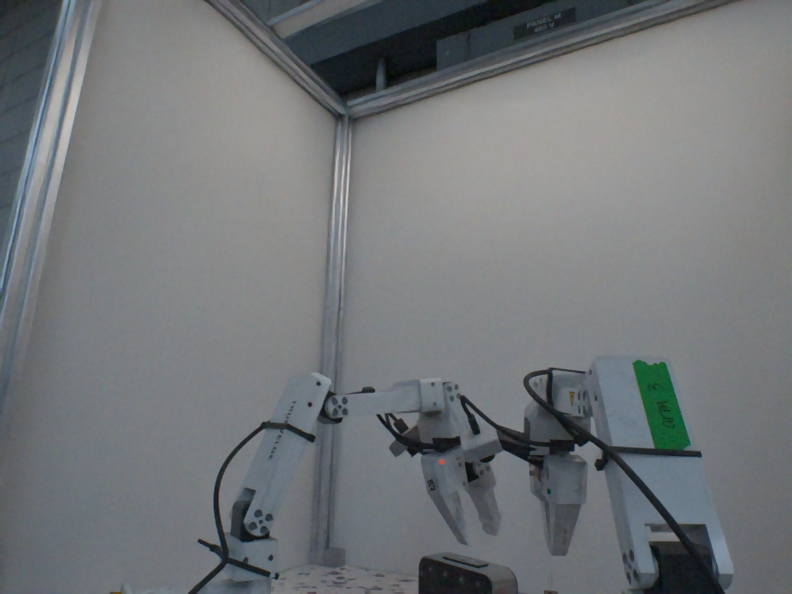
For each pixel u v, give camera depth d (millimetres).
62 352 595
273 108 974
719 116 792
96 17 640
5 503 527
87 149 645
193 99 805
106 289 650
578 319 827
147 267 705
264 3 1893
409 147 1076
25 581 534
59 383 588
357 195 1114
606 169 861
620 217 832
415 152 1065
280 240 954
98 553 605
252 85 928
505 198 940
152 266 712
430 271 982
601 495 752
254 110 927
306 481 948
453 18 1301
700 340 736
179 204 762
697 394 722
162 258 727
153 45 748
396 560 882
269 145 953
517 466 820
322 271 1059
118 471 639
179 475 715
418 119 1081
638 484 286
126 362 664
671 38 858
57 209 606
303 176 1035
